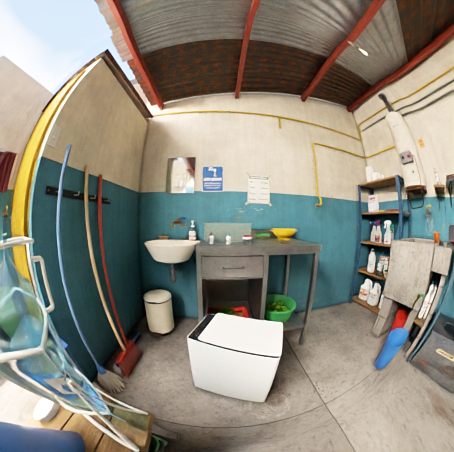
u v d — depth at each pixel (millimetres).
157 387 565
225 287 1433
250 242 995
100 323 721
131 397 400
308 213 1461
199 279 930
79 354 407
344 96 1222
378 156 1235
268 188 1438
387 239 1058
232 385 543
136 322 1201
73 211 604
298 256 1469
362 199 1488
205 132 1400
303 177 1450
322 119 1443
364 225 1498
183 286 1433
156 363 781
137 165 1301
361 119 1327
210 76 1094
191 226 1357
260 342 570
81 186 650
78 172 607
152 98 1225
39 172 315
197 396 549
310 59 755
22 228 261
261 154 1427
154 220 1406
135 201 1329
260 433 198
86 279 683
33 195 301
